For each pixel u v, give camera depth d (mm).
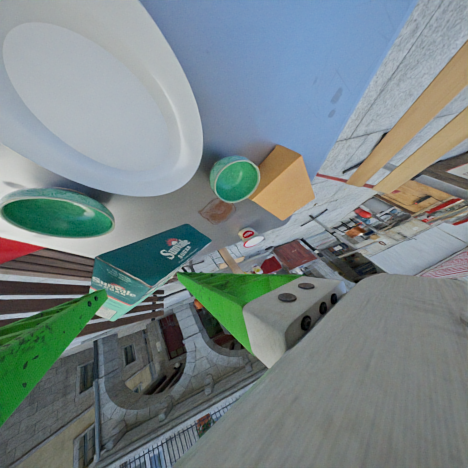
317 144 243
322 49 136
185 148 156
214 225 351
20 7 72
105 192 176
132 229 252
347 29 130
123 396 4205
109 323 779
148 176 172
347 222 4306
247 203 320
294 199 293
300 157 190
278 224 523
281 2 104
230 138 177
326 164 1234
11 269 506
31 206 144
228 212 322
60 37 83
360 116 911
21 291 501
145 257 85
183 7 91
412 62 730
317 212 2330
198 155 165
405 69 749
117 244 273
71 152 127
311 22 118
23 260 484
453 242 3709
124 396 4217
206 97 134
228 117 156
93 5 75
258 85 141
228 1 95
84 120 115
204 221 318
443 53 752
